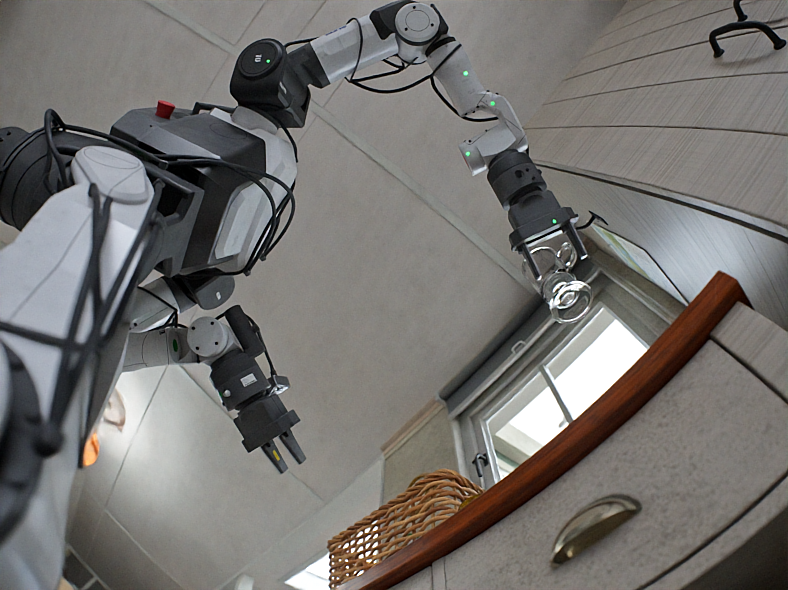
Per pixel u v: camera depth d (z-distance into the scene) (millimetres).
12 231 1554
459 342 1544
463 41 1313
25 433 120
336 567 676
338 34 620
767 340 239
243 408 616
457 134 1392
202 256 553
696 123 400
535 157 884
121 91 1399
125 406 2182
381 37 620
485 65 1313
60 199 260
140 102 1446
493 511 389
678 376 311
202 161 484
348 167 1520
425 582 411
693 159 376
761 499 182
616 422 340
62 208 257
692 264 526
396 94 1417
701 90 419
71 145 380
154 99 1456
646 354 338
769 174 261
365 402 1704
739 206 283
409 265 1536
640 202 512
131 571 2792
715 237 371
